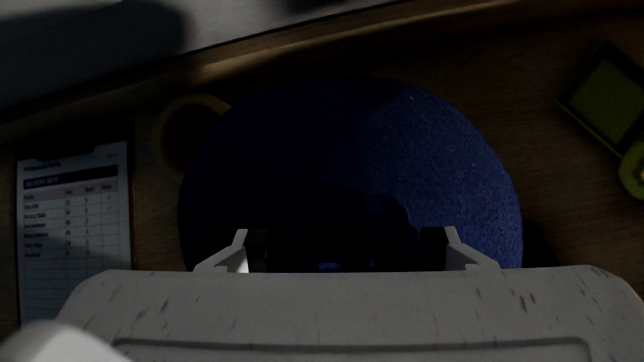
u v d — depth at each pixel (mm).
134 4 398
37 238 630
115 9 401
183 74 516
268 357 137
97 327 147
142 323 149
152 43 479
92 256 596
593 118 439
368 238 210
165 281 169
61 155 619
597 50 431
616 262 422
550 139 454
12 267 645
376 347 137
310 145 246
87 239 601
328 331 143
